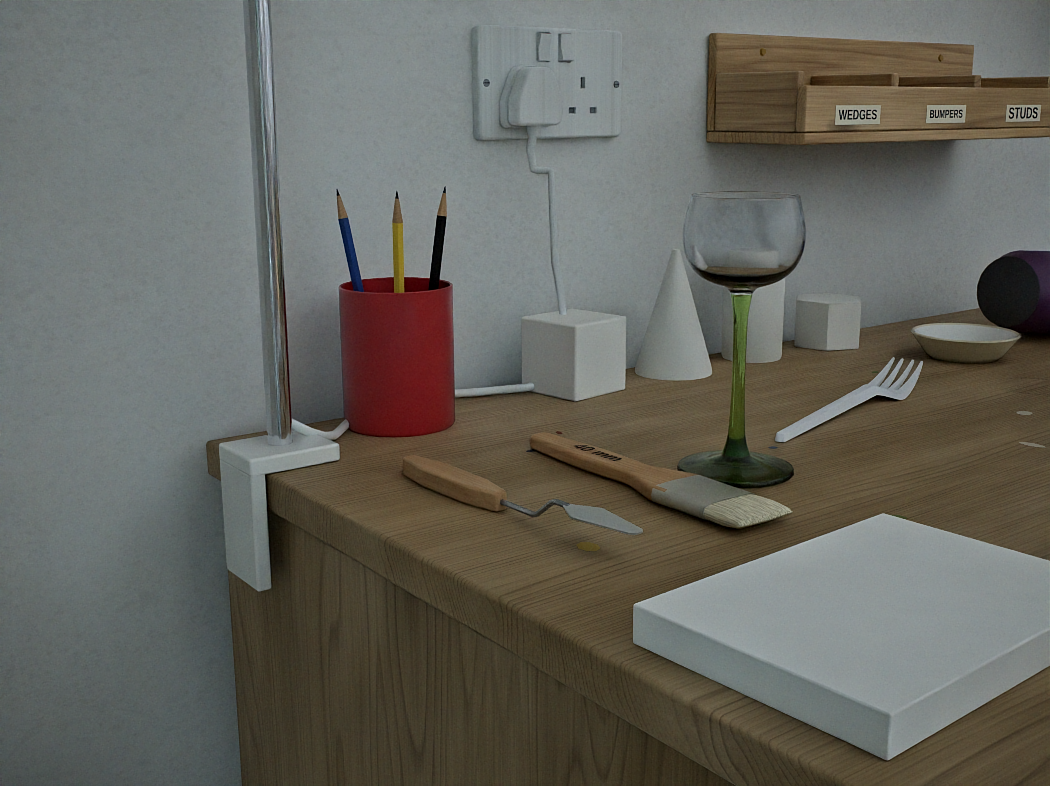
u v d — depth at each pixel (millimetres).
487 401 933
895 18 1218
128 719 854
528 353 956
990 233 1386
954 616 490
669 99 1055
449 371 846
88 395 795
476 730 608
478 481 692
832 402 879
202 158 813
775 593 514
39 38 738
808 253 1202
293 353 880
